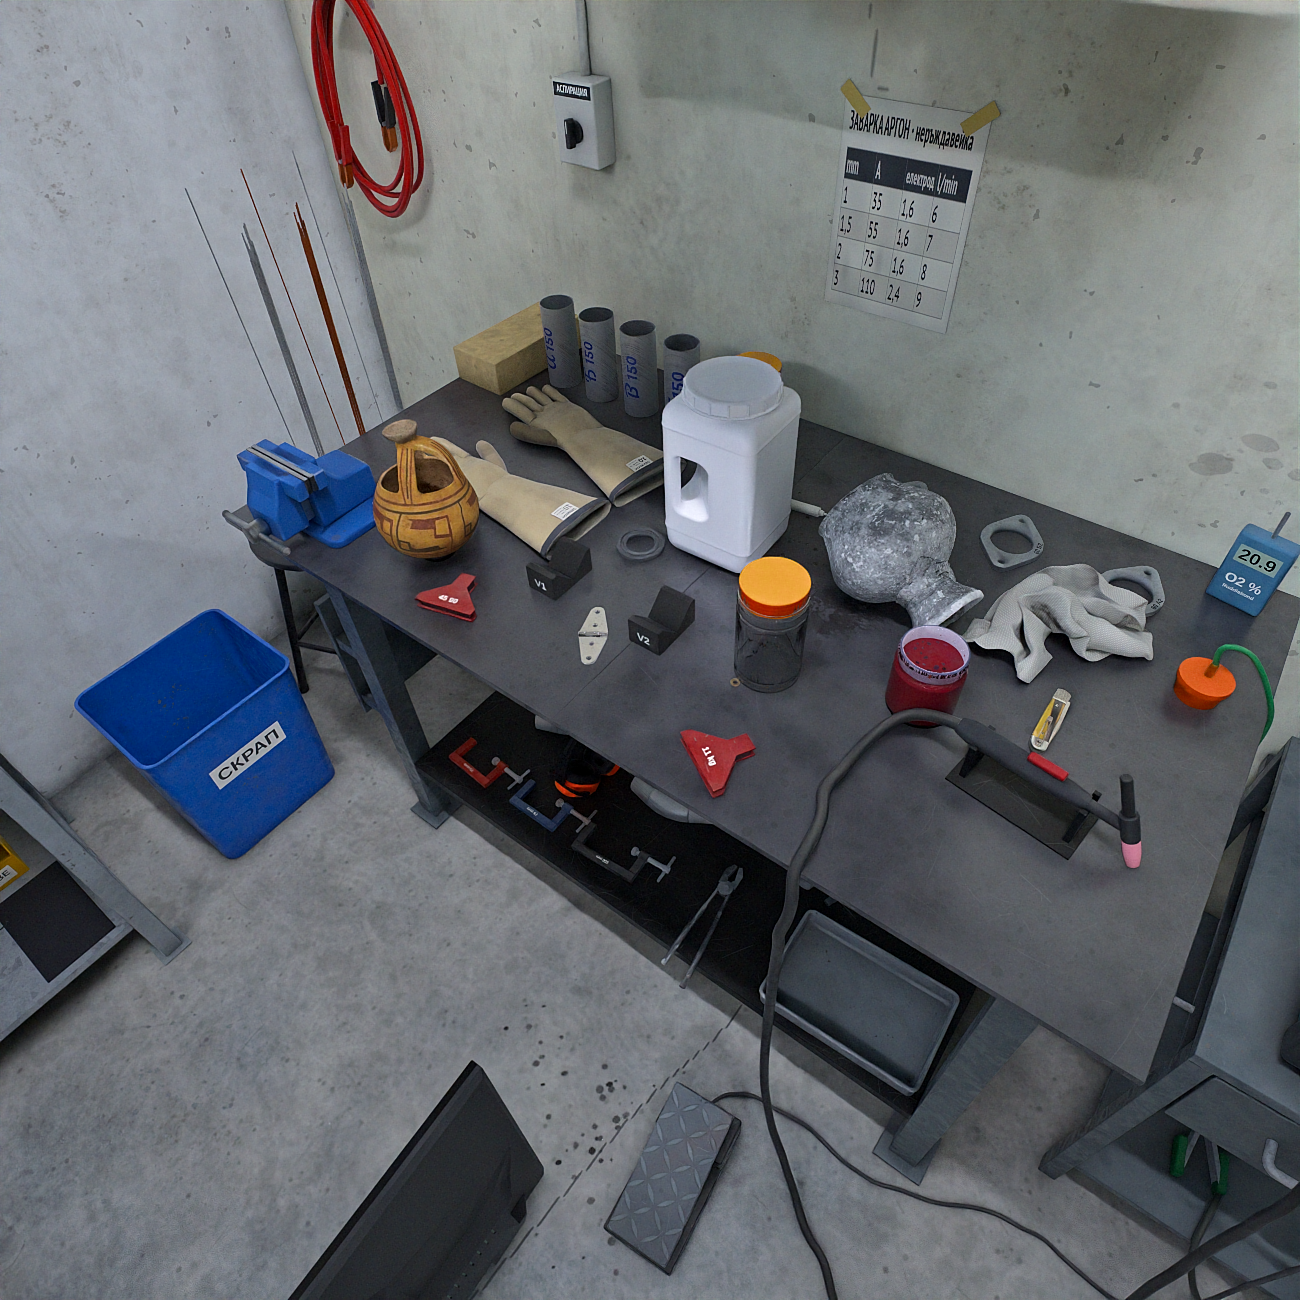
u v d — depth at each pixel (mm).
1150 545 1207
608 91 1366
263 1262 1380
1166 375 1127
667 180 1414
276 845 1926
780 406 1051
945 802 930
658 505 1308
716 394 1030
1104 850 883
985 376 1286
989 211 1138
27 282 1551
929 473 1341
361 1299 966
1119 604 1061
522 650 1108
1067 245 1104
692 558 1221
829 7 1101
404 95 1587
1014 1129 1480
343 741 2124
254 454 1225
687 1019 1633
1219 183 964
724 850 1629
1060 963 803
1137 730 986
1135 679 1039
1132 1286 1317
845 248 1295
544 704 1045
